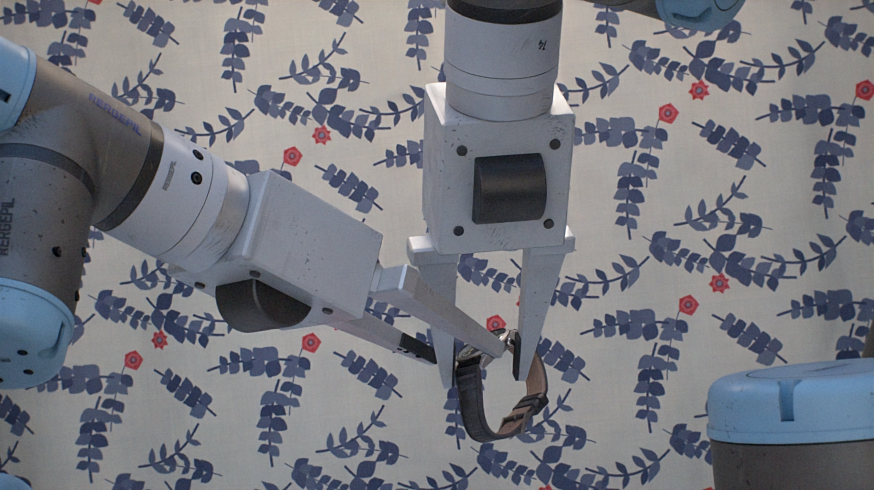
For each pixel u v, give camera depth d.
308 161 1.338
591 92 1.298
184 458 1.347
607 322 1.295
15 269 0.610
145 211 0.701
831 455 0.458
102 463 1.354
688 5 0.644
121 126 0.689
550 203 0.794
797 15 1.279
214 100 1.340
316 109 1.339
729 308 1.289
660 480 1.288
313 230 0.753
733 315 1.287
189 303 1.343
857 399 0.457
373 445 1.337
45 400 1.348
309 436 1.333
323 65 1.340
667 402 1.293
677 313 1.299
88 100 0.680
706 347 1.298
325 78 1.340
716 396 0.492
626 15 1.304
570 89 1.303
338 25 1.340
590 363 1.300
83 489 1.347
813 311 1.267
